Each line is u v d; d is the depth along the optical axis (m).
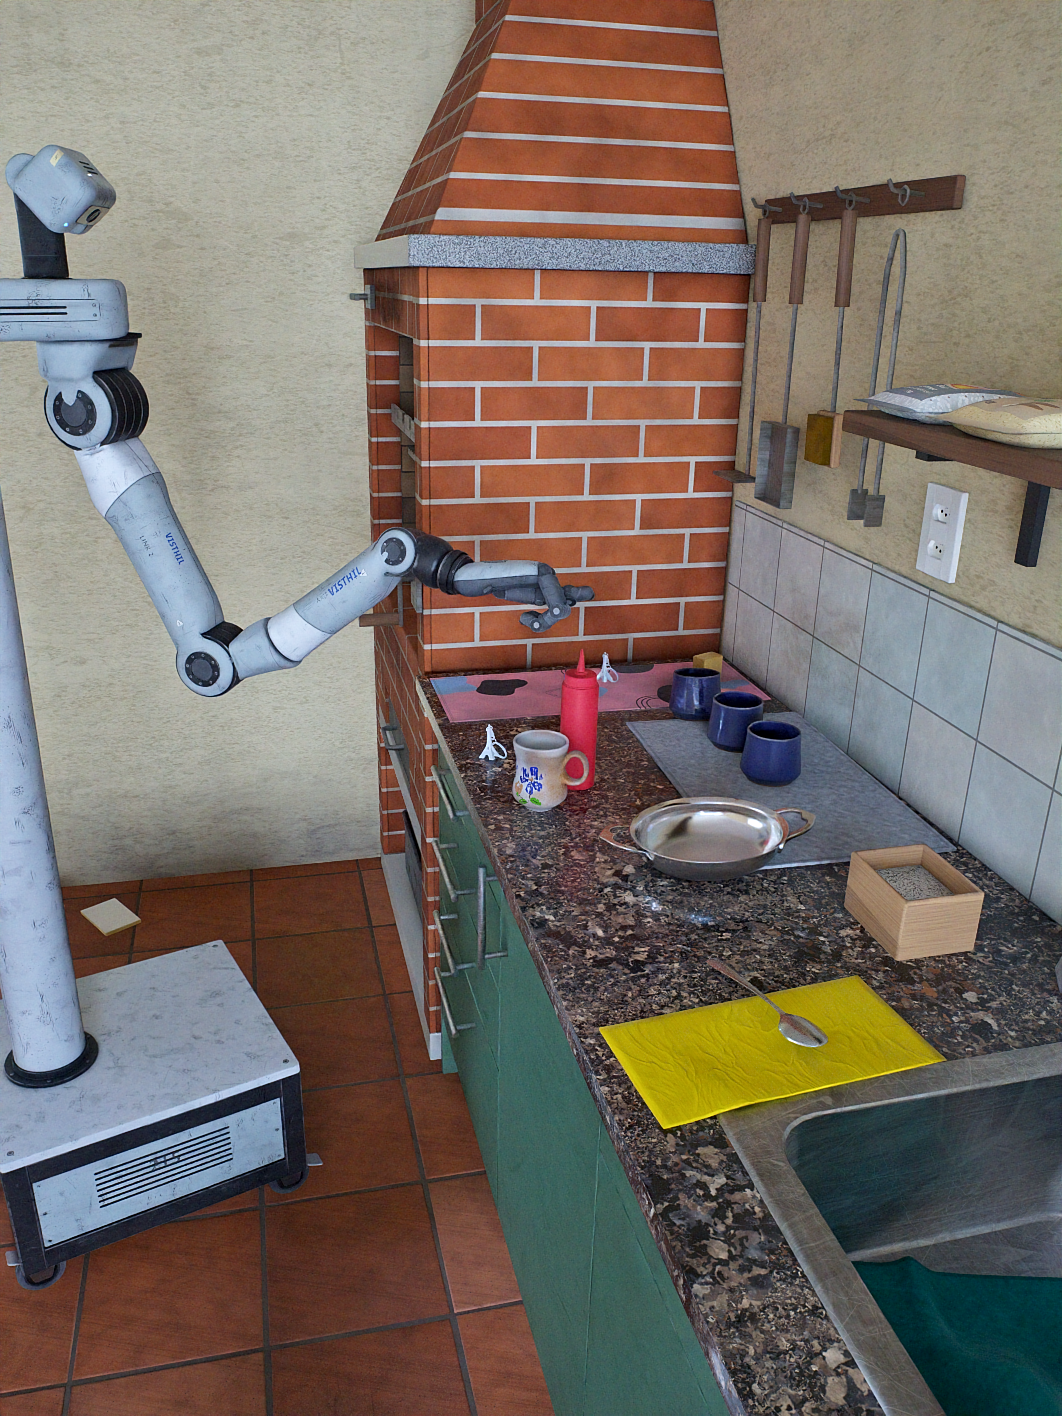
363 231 2.656
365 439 2.835
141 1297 1.844
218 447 2.757
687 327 1.978
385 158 2.609
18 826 1.732
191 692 2.966
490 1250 1.953
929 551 1.497
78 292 1.498
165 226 2.552
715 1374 0.775
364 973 2.731
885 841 1.471
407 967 2.741
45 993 1.845
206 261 2.599
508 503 2.018
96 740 2.952
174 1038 2.015
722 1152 0.946
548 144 1.912
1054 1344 0.959
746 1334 0.779
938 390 1.217
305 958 2.781
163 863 3.124
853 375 1.670
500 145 1.892
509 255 1.844
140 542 1.665
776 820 1.423
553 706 1.923
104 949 2.801
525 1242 1.624
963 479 1.428
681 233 1.943
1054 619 1.281
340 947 2.830
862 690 1.689
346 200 2.623
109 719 2.940
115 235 2.535
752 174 1.943
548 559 2.074
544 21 1.946
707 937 1.258
